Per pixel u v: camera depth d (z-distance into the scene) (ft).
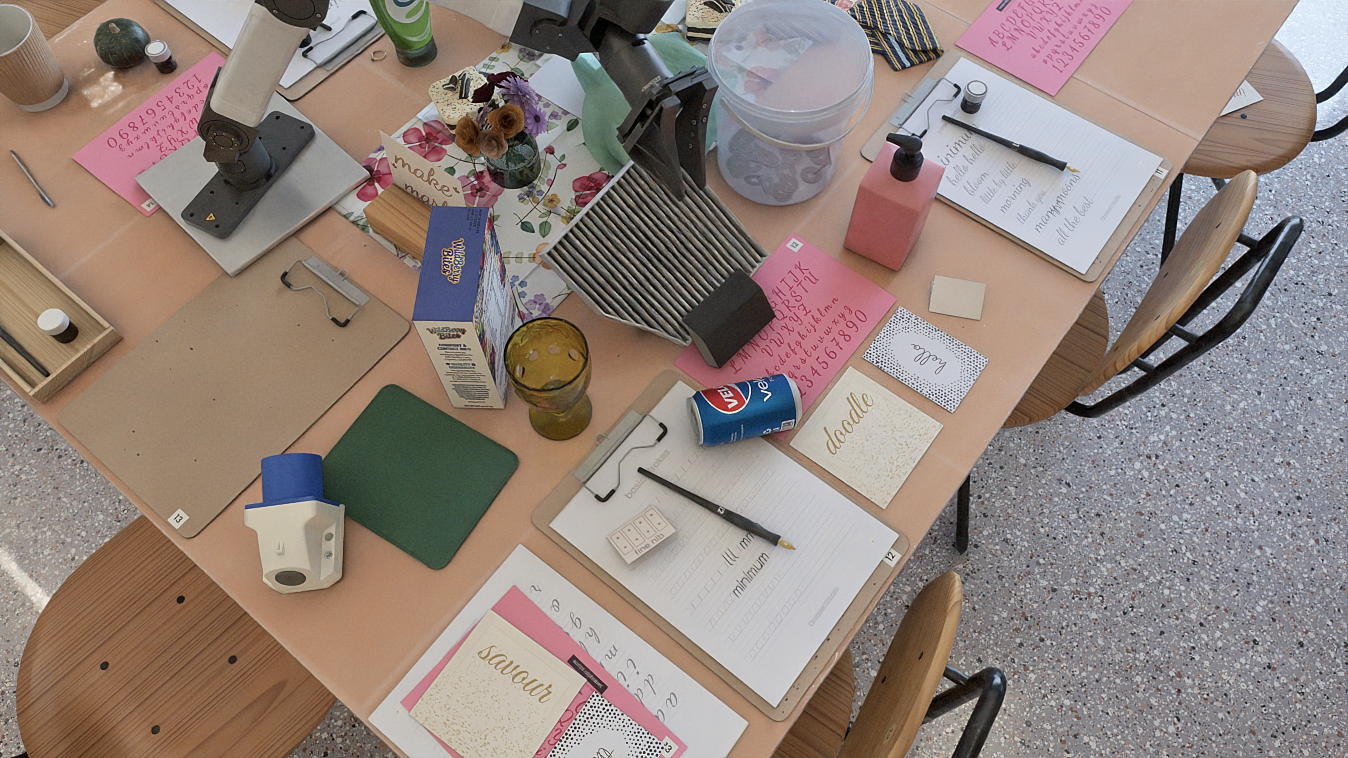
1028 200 4.137
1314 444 6.330
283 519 3.251
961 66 4.495
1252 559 5.978
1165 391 6.513
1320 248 7.040
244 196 4.096
